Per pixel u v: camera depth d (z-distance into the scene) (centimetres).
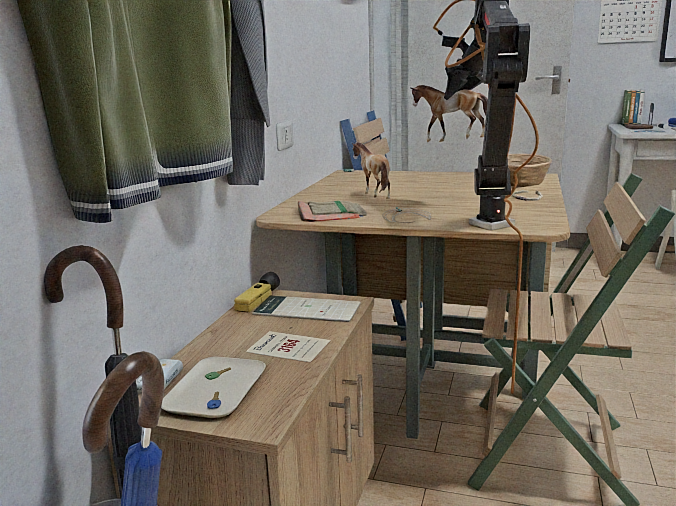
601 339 149.2
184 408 104.5
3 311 84.7
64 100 87.0
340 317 139.2
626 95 326.9
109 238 105.6
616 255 135.4
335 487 129.6
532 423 193.9
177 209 126.0
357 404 130.3
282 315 141.9
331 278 215.3
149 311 118.4
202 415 101.1
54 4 81.3
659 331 255.0
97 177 89.4
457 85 151.7
